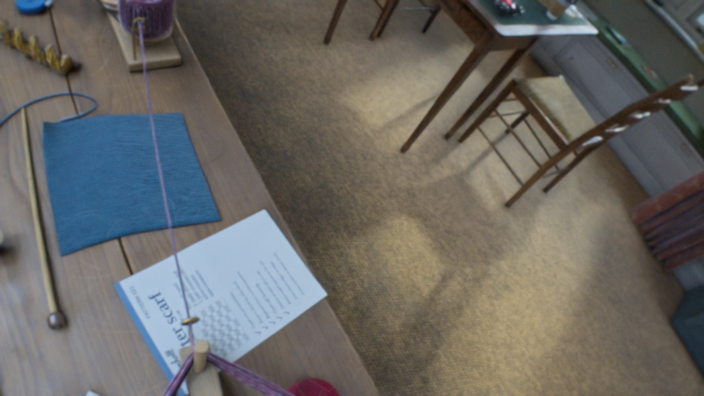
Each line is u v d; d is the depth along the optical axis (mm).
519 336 1525
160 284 442
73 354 373
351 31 2193
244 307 462
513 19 1322
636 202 2414
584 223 2069
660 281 2083
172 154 529
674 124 2261
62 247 417
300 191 1506
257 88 1704
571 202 2121
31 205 429
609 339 1698
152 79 586
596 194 2265
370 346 1288
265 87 1725
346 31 2175
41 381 349
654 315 1910
